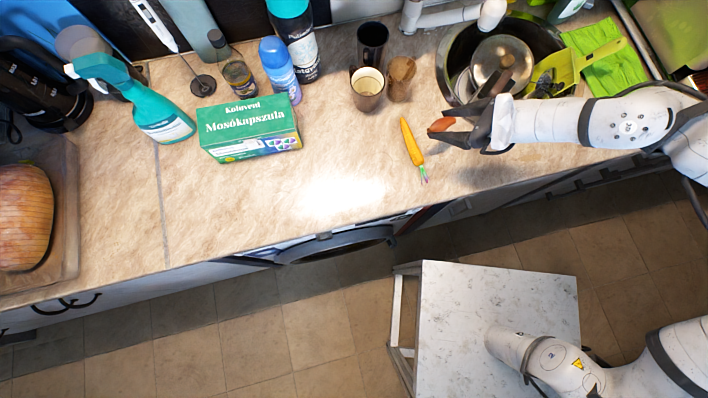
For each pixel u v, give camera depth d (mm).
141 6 600
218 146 673
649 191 1725
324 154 767
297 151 768
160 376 1458
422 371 815
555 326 848
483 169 763
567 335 842
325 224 722
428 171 759
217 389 1447
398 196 742
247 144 668
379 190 745
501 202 1298
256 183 745
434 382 808
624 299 1576
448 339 835
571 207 1695
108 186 738
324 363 1483
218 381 1456
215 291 1558
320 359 1485
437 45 854
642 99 365
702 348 396
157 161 755
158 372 1462
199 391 1444
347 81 821
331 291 1567
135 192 736
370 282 1579
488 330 833
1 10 630
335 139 778
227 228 717
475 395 802
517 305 860
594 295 1579
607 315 1555
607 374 536
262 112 678
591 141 422
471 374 814
